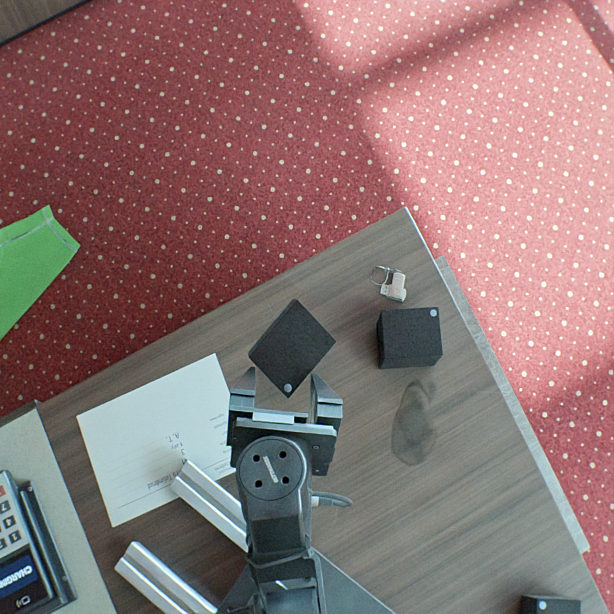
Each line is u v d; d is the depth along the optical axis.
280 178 1.958
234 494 1.030
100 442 1.043
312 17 2.073
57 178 1.952
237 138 1.983
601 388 1.841
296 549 0.661
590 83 2.041
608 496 1.779
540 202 1.954
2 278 1.883
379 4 2.087
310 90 2.019
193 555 1.010
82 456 1.038
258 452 0.652
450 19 2.079
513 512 1.028
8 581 0.959
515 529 1.023
